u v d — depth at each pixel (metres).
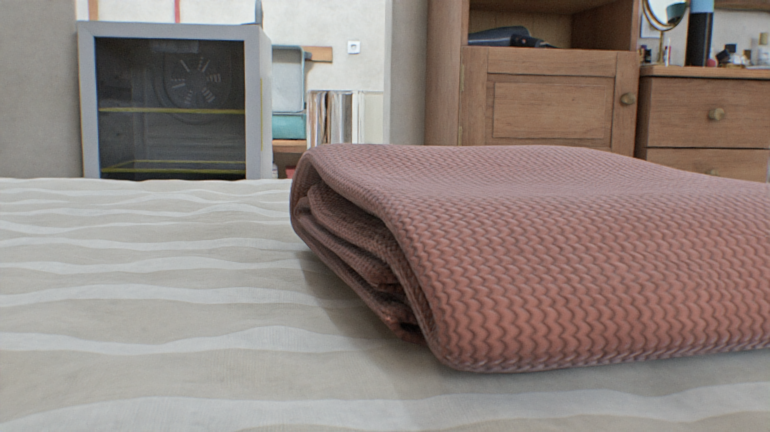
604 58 1.885
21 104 2.060
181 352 0.325
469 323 0.269
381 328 0.384
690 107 1.908
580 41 2.216
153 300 0.399
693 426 0.271
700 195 0.377
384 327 0.385
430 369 0.302
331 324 0.381
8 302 0.402
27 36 2.035
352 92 2.999
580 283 0.293
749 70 1.899
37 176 2.096
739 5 2.342
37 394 0.279
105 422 0.248
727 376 0.311
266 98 2.227
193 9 4.825
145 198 0.816
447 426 0.260
